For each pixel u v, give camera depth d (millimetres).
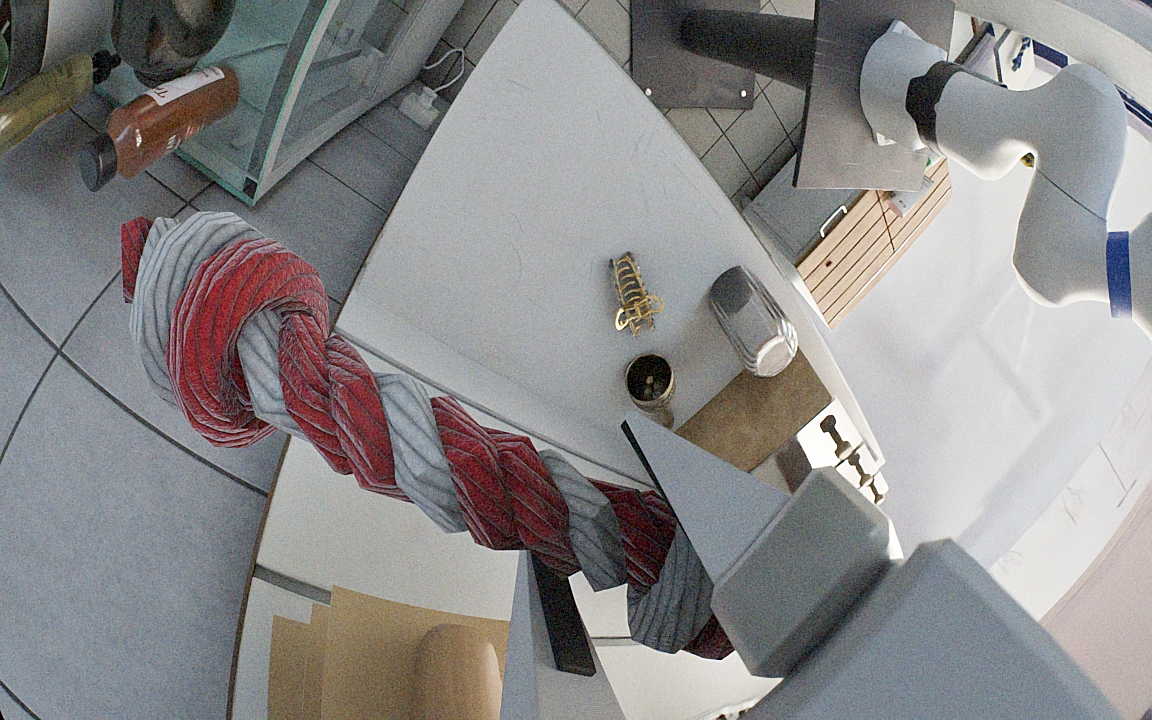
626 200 349
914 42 345
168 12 100
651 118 307
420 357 368
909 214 1008
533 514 67
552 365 451
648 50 1030
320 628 110
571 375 465
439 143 287
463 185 312
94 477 94
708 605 65
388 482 62
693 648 73
